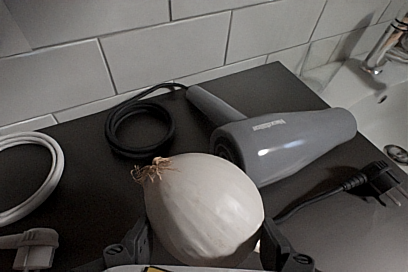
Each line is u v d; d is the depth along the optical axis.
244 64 0.454
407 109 0.635
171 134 0.333
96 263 0.122
